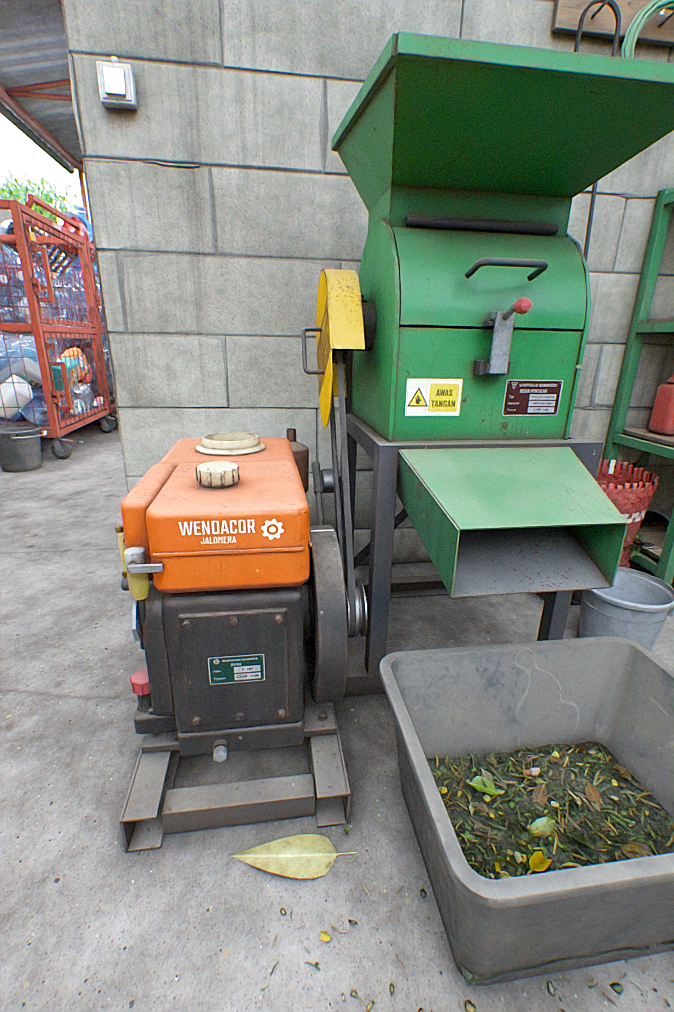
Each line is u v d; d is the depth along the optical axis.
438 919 0.666
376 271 0.972
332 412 1.062
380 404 0.974
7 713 1.015
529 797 0.806
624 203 1.435
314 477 1.460
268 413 1.488
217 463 0.735
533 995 0.590
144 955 0.621
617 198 1.428
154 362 1.391
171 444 1.476
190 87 1.191
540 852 0.710
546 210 0.927
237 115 1.224
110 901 0.680
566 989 0.596
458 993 0.591
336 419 1.526
